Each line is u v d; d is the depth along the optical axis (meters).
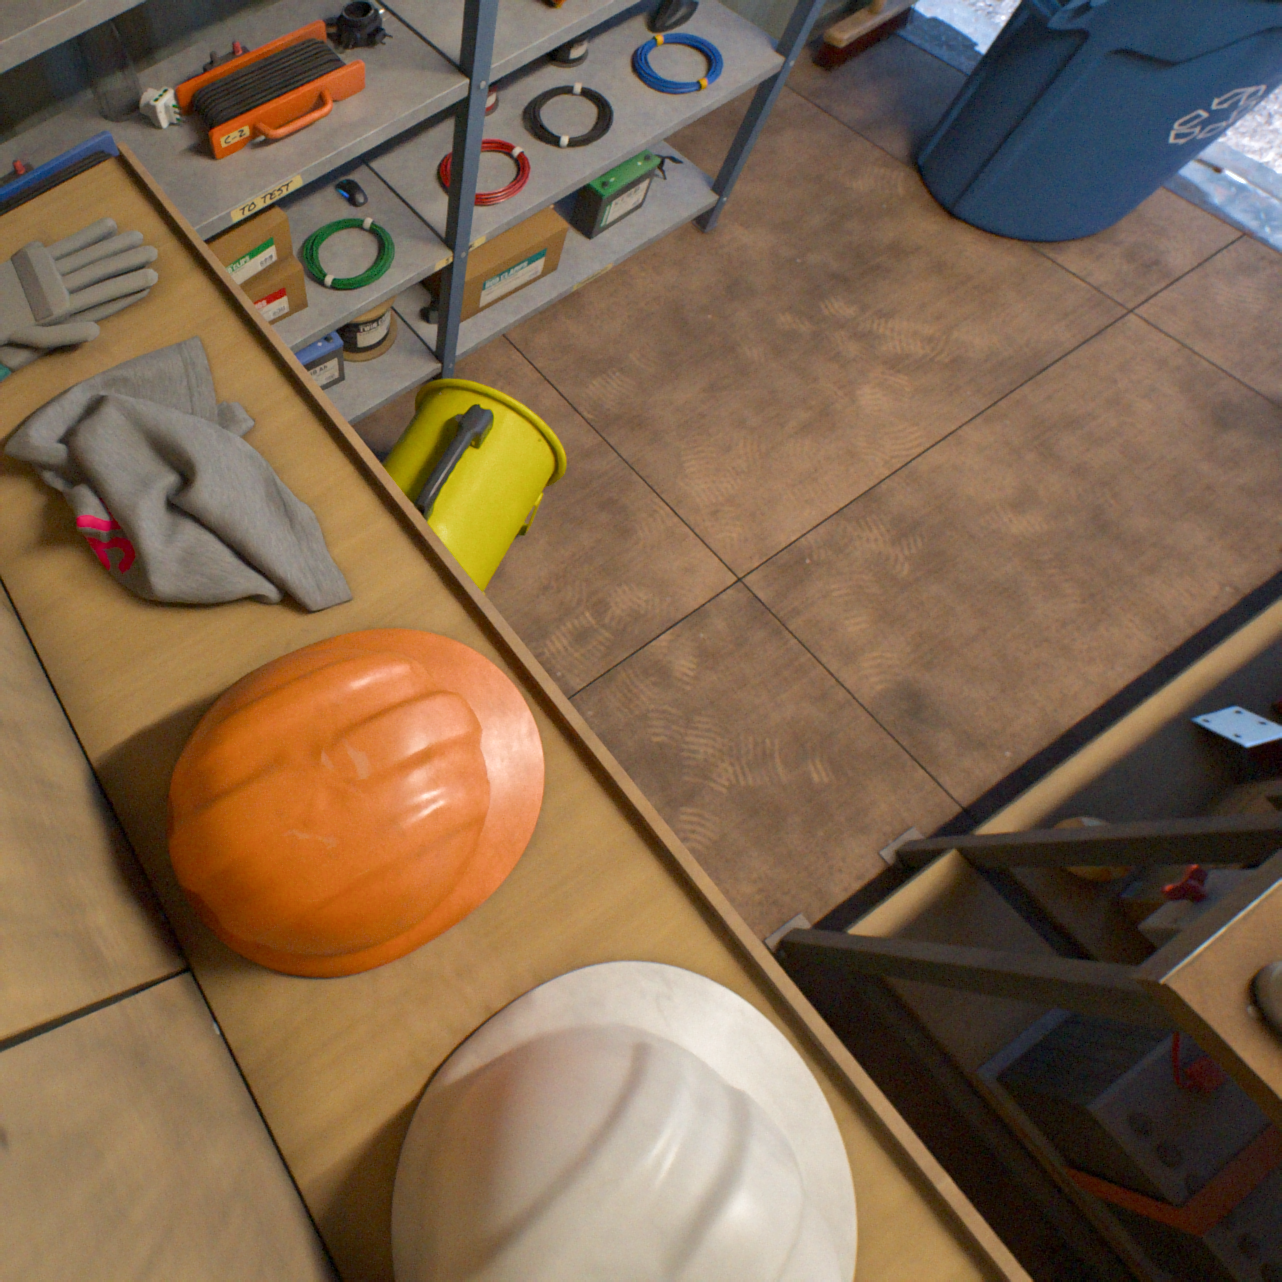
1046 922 1.345
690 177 2.174
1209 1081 1.058
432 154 1.781
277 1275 0.411
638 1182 0.393
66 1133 0.303
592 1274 0.380
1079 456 1.850
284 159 1.273
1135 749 1.421
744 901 1.556
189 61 1.403
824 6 2.507
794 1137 0.479
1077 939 1.318
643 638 1.793
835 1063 0.499
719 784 1.649
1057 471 1.841
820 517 1.861
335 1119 0.524
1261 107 2.202
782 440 1.954
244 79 1.294
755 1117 0.428
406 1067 0.531
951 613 1.737
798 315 2.096
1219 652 1.471
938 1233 0.468
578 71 1.838
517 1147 0.426
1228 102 1.701
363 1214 0.501
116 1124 0.343
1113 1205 1.156
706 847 1.604
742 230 2.232
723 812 1.626
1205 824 0.989
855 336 2.050
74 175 1.249
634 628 1.805
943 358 1.995
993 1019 1.285
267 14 1.433
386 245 1.657
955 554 1.789
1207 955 0.740
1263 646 1.467
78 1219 0.279
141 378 0.784
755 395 2.013
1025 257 2.088
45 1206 0.266
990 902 1.351
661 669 1.760
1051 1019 1.274
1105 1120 1.069
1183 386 1.891
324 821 0.479
